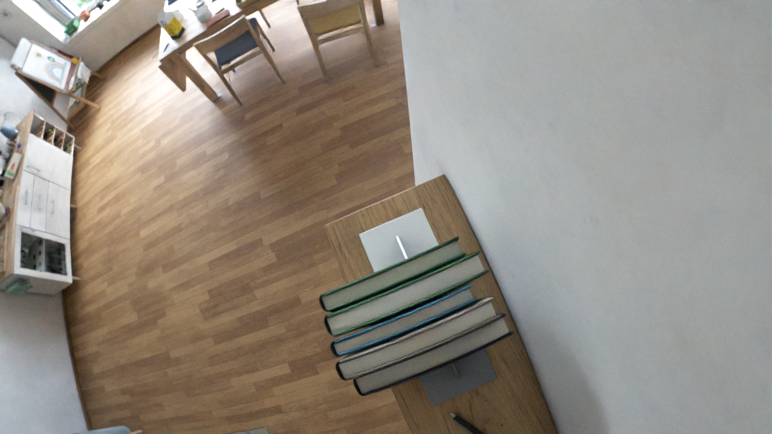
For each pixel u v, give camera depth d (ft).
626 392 0.562
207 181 7.774
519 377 1.363
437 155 1.677
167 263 7.267
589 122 0.458
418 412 1.368
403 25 1.189
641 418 0.505
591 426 0.814
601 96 0.401
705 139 0.244
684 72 0.238
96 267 7.503
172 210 7.673
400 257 1.579
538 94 0.573
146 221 7.691
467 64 0.826
